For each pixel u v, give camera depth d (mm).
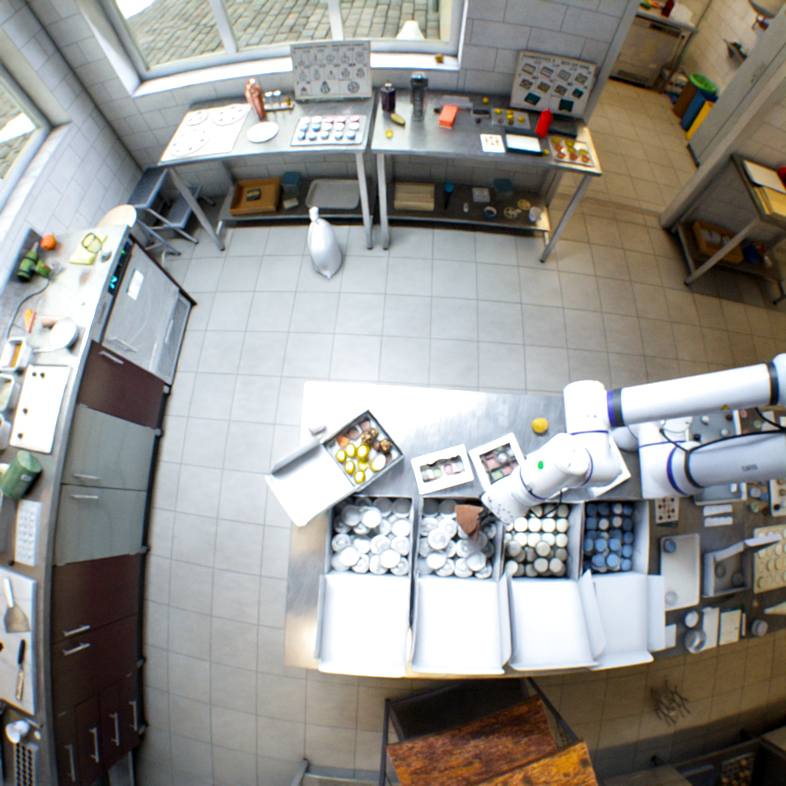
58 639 1147
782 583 1088
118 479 1695
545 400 1319
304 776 1515
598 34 1336
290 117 1753
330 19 1536
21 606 1049
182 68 1738
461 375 2290
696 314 2423
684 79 3091
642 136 2986
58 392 1330
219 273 2506
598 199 2704
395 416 1306
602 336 2363
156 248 2591
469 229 2589
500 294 2442
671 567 1141
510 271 2492
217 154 1685
